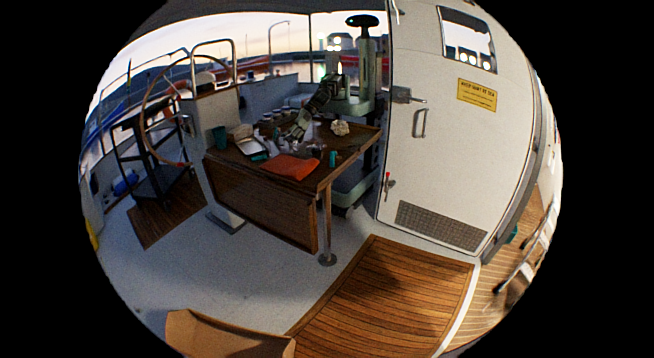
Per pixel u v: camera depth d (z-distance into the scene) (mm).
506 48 501
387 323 939
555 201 541
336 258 1403
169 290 1035
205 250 1433
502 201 955
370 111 1467
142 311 688
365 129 1374
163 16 864
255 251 1463
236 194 1182
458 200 1174
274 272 1312
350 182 1710
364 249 1465
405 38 911
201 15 1575
